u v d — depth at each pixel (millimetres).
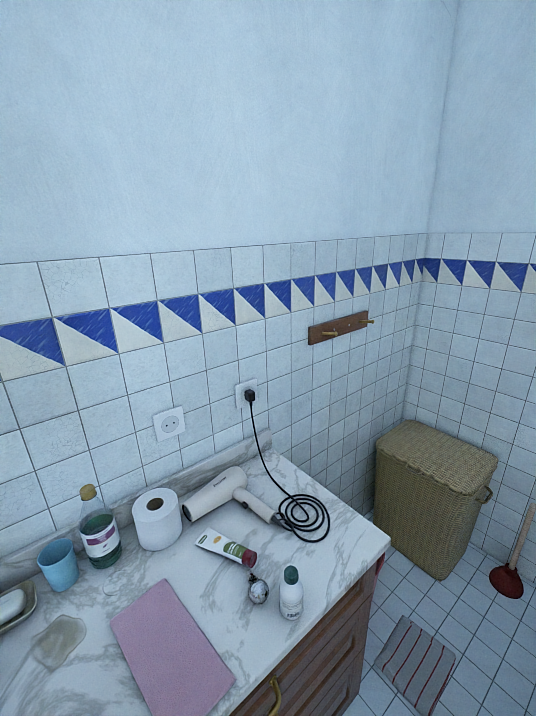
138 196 719
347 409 1474
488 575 1569
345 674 976
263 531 864
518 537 1427
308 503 939
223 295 906
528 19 1096
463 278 1435
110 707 554
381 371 1575
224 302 914
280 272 1013
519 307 1303
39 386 686
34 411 692
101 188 672
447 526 1412
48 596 725
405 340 1643
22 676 595
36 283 635
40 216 623
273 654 616
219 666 594
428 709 1122
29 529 751
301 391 1234
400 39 1086
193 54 712
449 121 1342
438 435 1634
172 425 906
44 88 579
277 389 1148
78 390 736
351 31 955
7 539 727
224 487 923
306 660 767
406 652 1281
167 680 577
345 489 1669
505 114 1201
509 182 1241
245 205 890
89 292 697
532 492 1435
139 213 730
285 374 1153
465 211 1378
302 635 658
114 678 589
